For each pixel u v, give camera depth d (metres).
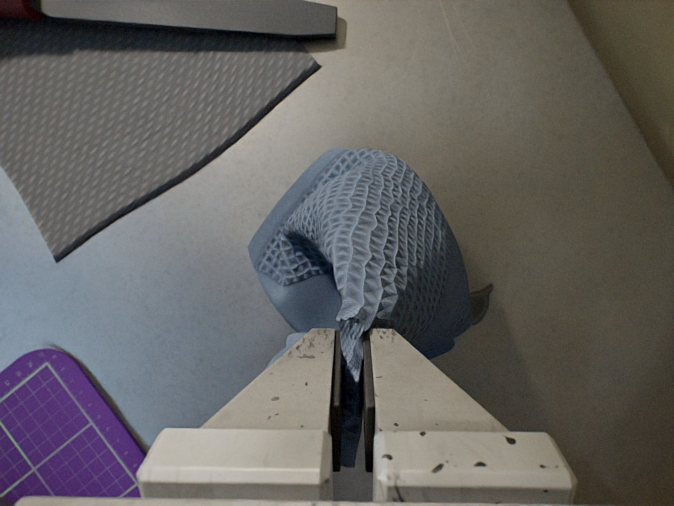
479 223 0.281
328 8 0.282
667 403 0.272
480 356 0.279
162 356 0.289
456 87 0.283
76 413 0.288
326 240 0.164
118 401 0.290
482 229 0.280
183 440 0.077
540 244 0.278
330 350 0.112
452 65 0.284
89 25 0.296
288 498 0.071
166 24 0.282
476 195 0.281
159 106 0.293
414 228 0.197
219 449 0.075
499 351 0.278
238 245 0.288
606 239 0.276
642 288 0.274
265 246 0.283
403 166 0.244
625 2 0.258
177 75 0.292
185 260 0.290
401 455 0.073
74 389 0.289
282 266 0.266
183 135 0.291
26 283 0.295
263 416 0.088
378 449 0.076
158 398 0.289
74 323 0.293
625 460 0.273
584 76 0.279
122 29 0.295
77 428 0.288
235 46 0.291
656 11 0.243
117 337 0.291
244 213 0.289
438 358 0.280
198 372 0.288
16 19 0.299
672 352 0.273
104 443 0.287
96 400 0.288
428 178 0.283
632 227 0.276
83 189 0.294
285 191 0.288
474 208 0.281
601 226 0.277
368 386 0.099
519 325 0.278
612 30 0.277
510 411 0.277
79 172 0.294
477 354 0.279
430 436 0.077
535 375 0.277
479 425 0.084
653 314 0.274
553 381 0.276
